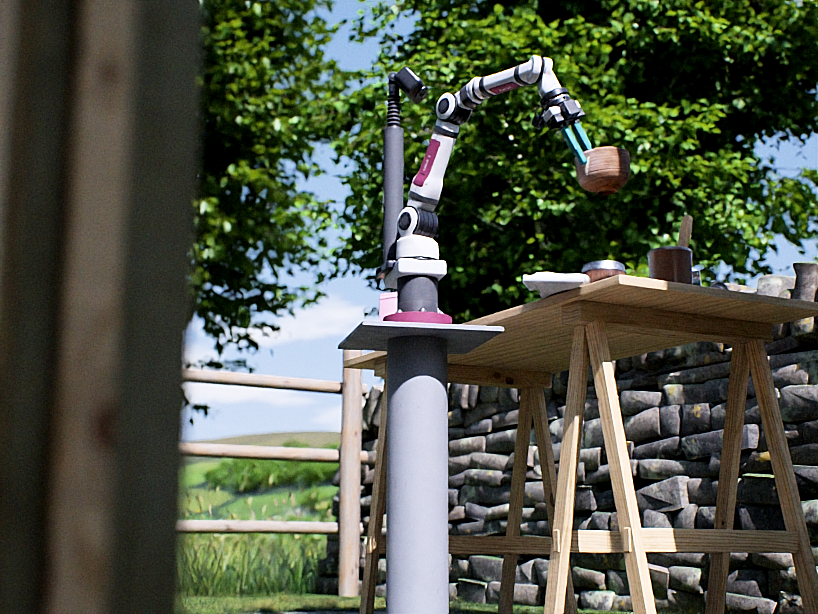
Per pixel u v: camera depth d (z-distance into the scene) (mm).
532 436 4945
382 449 3568
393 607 2848
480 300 10235
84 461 578
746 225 8499
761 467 3788
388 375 2985
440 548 2872
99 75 616
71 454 576
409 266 2995
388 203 3165
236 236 19663
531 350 3402
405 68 3202
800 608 3503
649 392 4315
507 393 5109
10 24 720
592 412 4611
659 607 4017
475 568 5037
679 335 2906
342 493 5931
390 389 2966
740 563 3761
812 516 3528
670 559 4056
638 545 2552
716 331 2916
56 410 586
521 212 8434
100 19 621
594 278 3194
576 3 9627
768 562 3634
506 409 5164
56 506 568
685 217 2926
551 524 3617
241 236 19417
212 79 19010
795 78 9123
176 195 637
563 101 2787
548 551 3558
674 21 8923
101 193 605
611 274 3190
